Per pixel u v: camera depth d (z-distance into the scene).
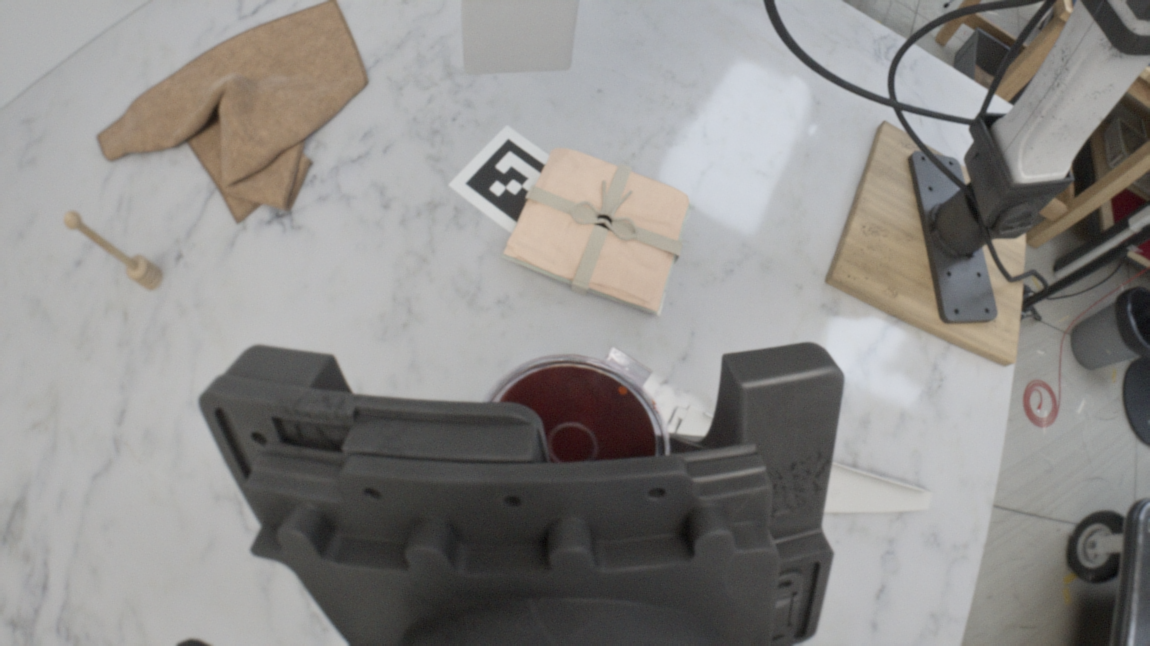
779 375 0.081
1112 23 0.274
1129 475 1.069
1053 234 1.531
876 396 0.389
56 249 0.156
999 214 0.418
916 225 0.516
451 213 0.362
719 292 0.411
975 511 0.331
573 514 0.051
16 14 0.166
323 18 0.411
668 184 0.465
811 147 0.560
